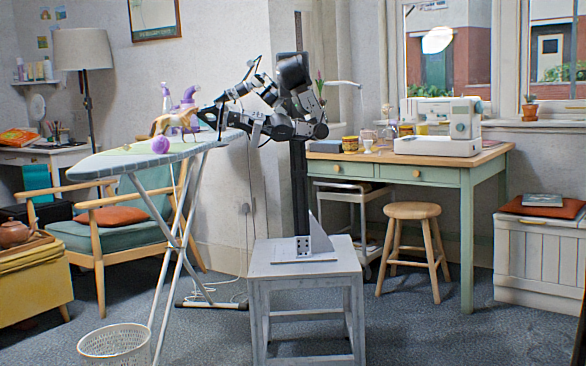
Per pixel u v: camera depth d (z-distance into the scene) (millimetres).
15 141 3885
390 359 2249
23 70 4250
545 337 2355
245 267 3237
